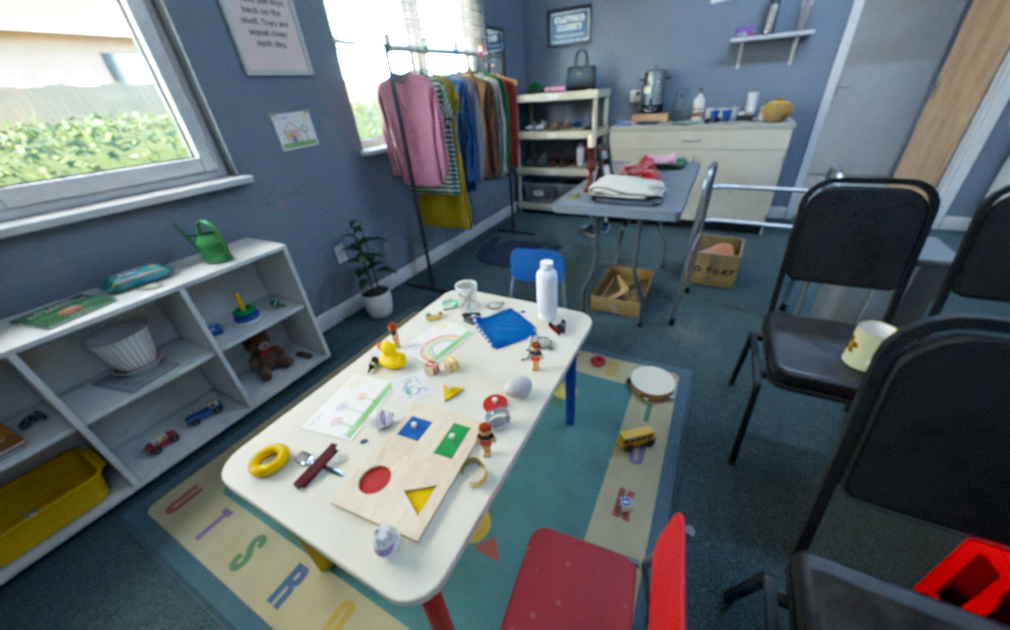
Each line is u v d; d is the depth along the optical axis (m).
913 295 1.521
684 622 0.527
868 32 4.145
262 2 1.719
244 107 1.745
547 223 3.927
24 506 1.320
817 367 1.119
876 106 4.378
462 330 1.300
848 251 1.265
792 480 1.294
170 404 1.691
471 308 1.428
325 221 2.227
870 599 0.626
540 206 4.177
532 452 1.458
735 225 3.343
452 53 2.444
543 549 0.868
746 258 2.863
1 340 1.111
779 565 1.075
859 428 0.630
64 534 1.241
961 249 1.167
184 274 1.474
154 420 1.650
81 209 1.333
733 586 0.951
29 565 1.217
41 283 1.301
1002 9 2.706
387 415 0.925
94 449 1.450
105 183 1.426
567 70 3.601
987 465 0.558
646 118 3.467
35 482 1.338
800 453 1.383
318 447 0.901
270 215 1.940
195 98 1.634
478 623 1.000
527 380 0.978
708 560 1.098
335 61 2.095
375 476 0.814
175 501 1.377
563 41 3.695
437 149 2.230
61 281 1.341
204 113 1.657
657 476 1.335
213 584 1.126
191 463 1.530
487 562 1.128
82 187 1.376
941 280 1.457
